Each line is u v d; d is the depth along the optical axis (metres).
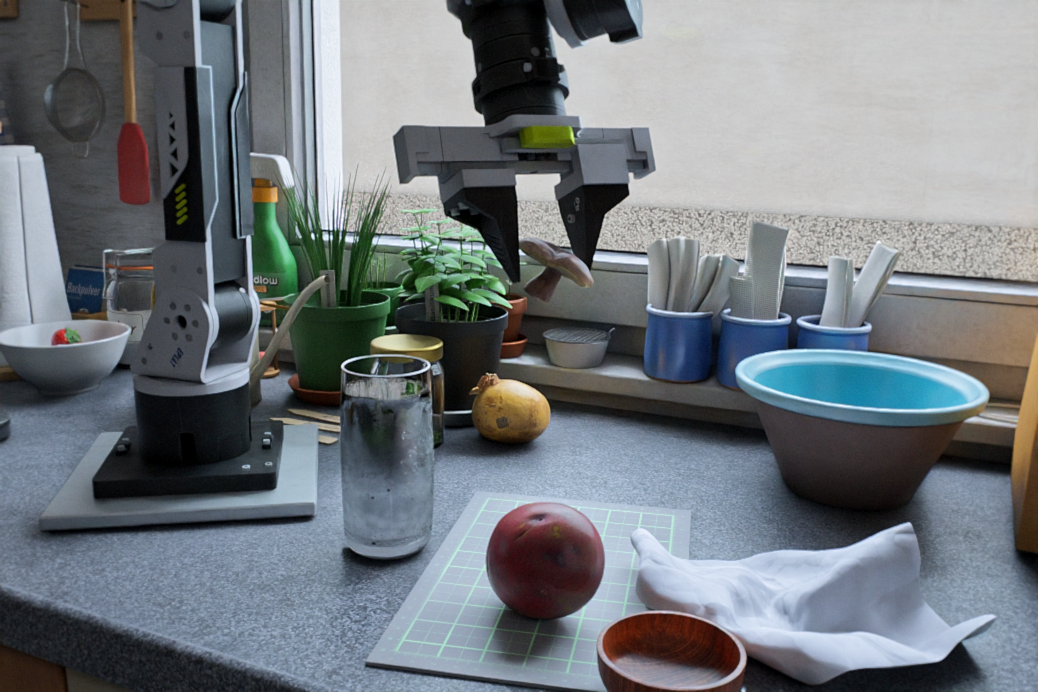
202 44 0.705
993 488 0.828
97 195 1.314
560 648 0.554
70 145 1.317
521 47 0.609
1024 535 0.681
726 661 0.514
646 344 1.010
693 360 0.984
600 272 1.081
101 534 0.700
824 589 0.582
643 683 0.468
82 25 1.264
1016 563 0.681
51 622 0.589
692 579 0.579
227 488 0.750
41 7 1.289
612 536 0.710
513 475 0.840
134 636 0.564
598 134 0.647
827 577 0.588
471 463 0.868
